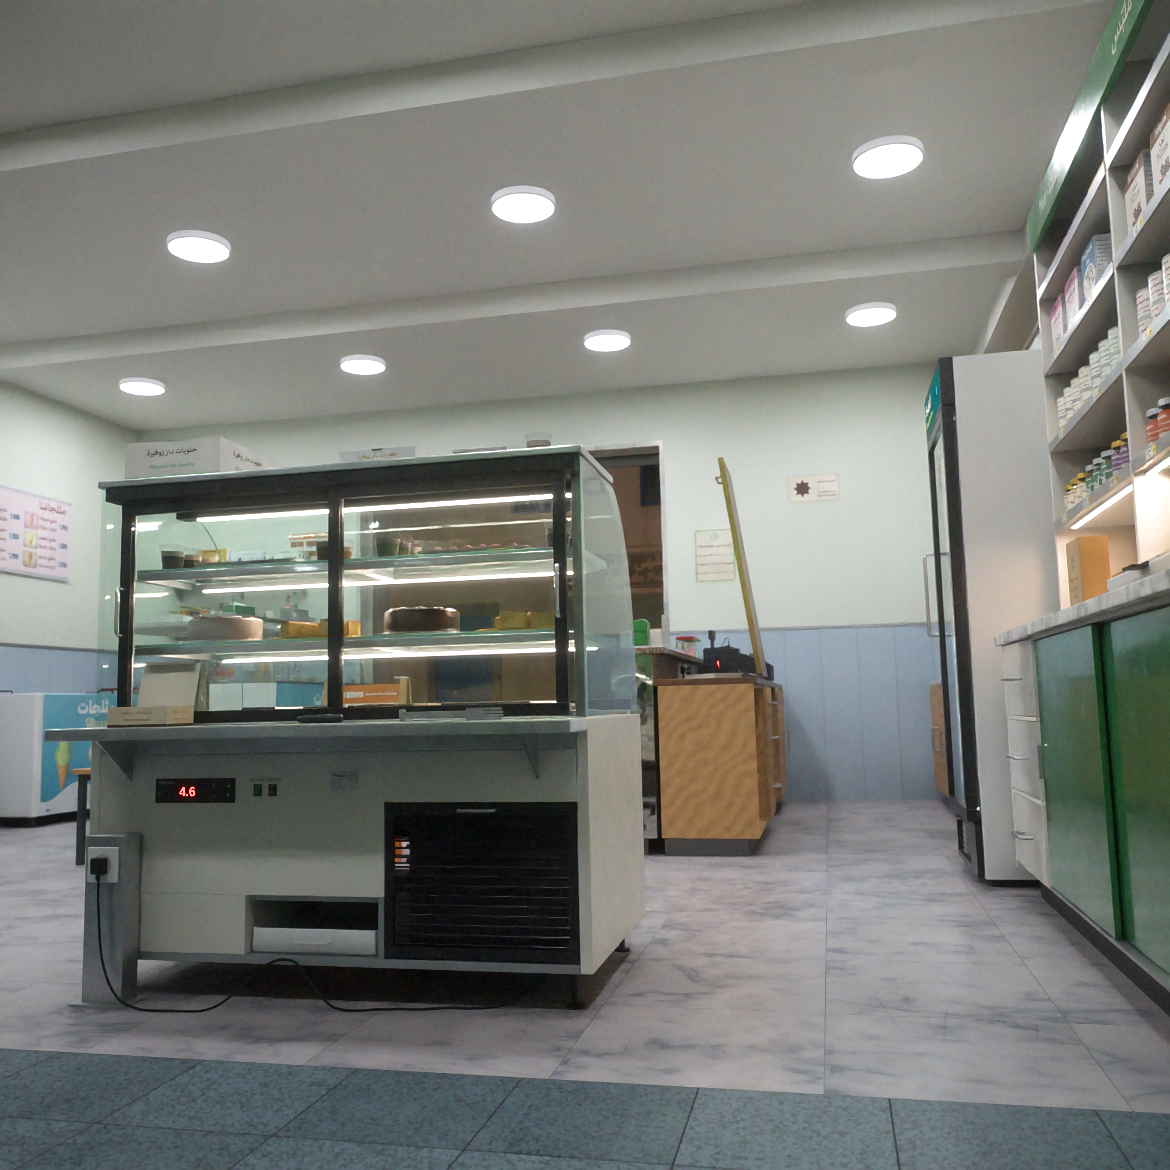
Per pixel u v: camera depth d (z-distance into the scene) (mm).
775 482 7711
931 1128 1714
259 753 2616
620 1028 2281
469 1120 1791
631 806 2919
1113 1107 1783
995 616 3939
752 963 2821
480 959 2440
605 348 6994
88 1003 2554
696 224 5302
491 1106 1851
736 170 4773
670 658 5380
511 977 2732
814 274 5660
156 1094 1947
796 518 7651
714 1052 2110
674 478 7880
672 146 4555
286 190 4862
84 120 4254
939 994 2486
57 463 7974
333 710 2592
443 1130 1751
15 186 4446
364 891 2518
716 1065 2034
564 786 2439
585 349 7126
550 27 3738
